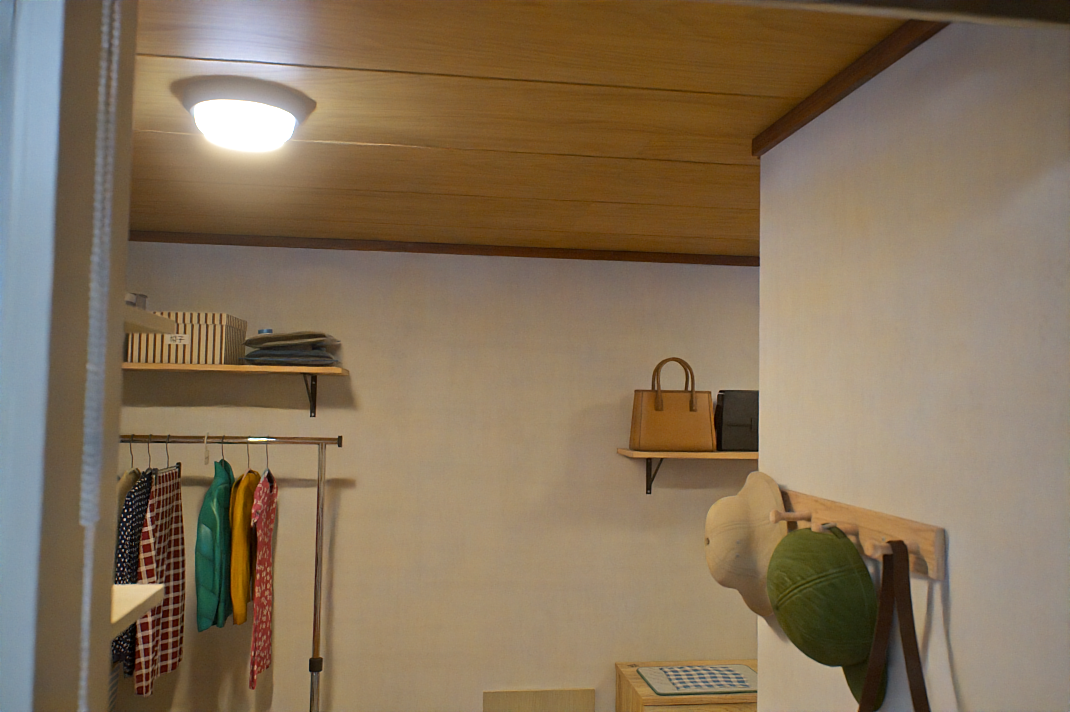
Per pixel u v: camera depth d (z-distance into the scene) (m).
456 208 2.639
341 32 1.379
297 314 3.167
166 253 3.116
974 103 1.167
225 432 3.114
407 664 3.161
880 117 1.405
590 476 3.282
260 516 2.695
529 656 3.220
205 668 3.068
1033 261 1.047
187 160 2.153
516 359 3.266
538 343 3.279
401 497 3.186
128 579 2.574
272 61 1.504
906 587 1.222
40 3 0.590
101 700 0.698
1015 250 1.080
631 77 1.547
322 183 2.360
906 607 1.216
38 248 0.582
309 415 3.156
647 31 1.354
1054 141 1.018
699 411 3.158
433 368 3.223
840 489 1.505
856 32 1.344
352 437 3.172
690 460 3.337
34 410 0.577
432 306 3.233
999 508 1.097
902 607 1.215
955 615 1.180
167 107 1.757
